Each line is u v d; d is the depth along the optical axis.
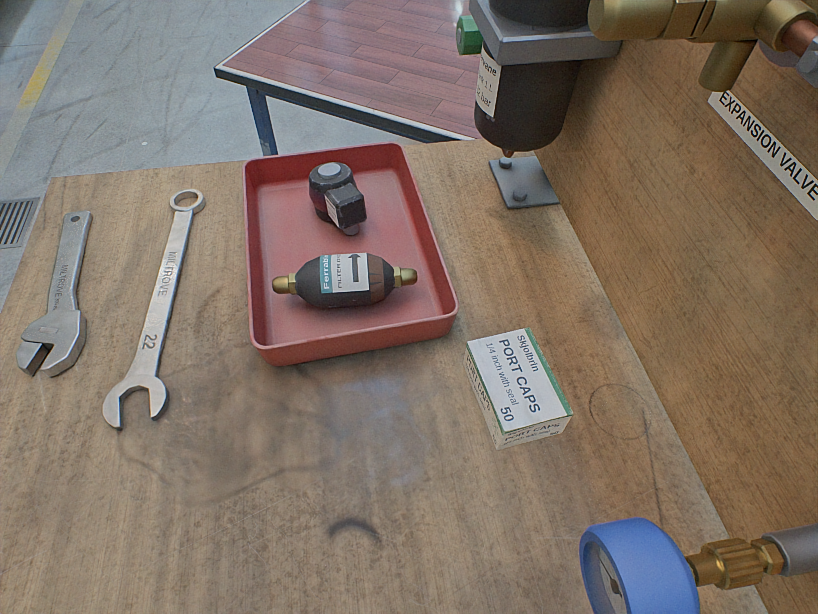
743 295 0.290
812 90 0.234
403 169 0.552
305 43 1.090
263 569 0.340
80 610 0.325
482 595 0.333
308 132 2.133
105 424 0.399
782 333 0.267
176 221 0.524
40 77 2.348
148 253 0.507
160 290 0.470
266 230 0.521
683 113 0.320
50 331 0.434
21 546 0.346
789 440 0.271
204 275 0.491
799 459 0.267
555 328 0.461
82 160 1.999
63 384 0.419
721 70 0.218
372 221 0.532
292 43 1.089
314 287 0.432
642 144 0.366
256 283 0.457
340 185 0.496
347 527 0.357
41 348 0.427
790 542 0.225
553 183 0.523
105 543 0.348
